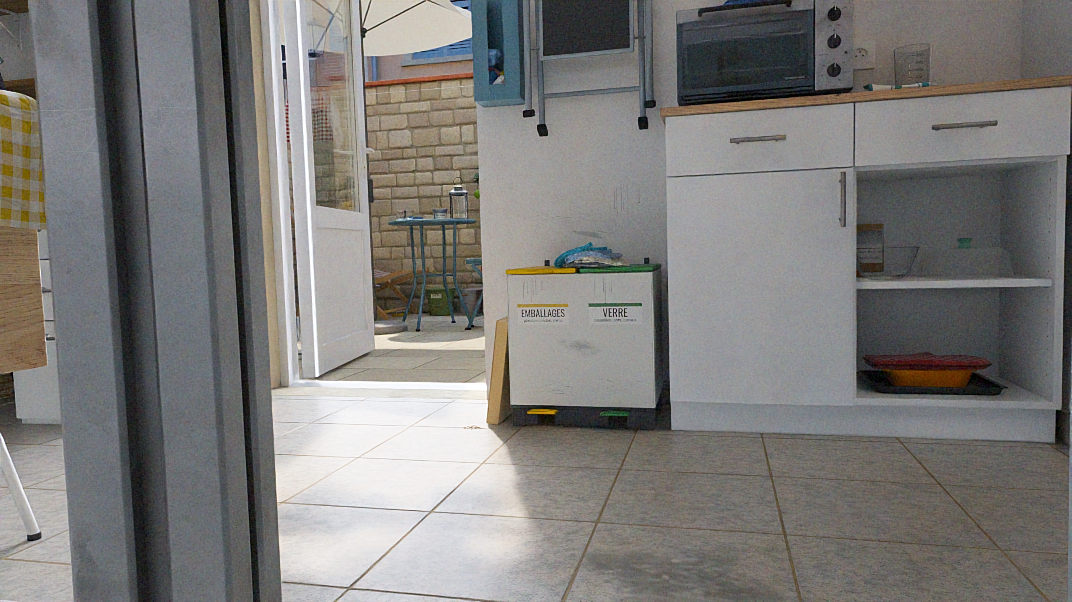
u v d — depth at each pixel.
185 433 0.185
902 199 2.161
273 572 0.220
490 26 2.448
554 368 2.103
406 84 6.203
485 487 1.603
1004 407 1.818
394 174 6.290
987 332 2.133
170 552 0.187
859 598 1.061
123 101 0.186
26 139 1.034
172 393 0.184
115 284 0.183
